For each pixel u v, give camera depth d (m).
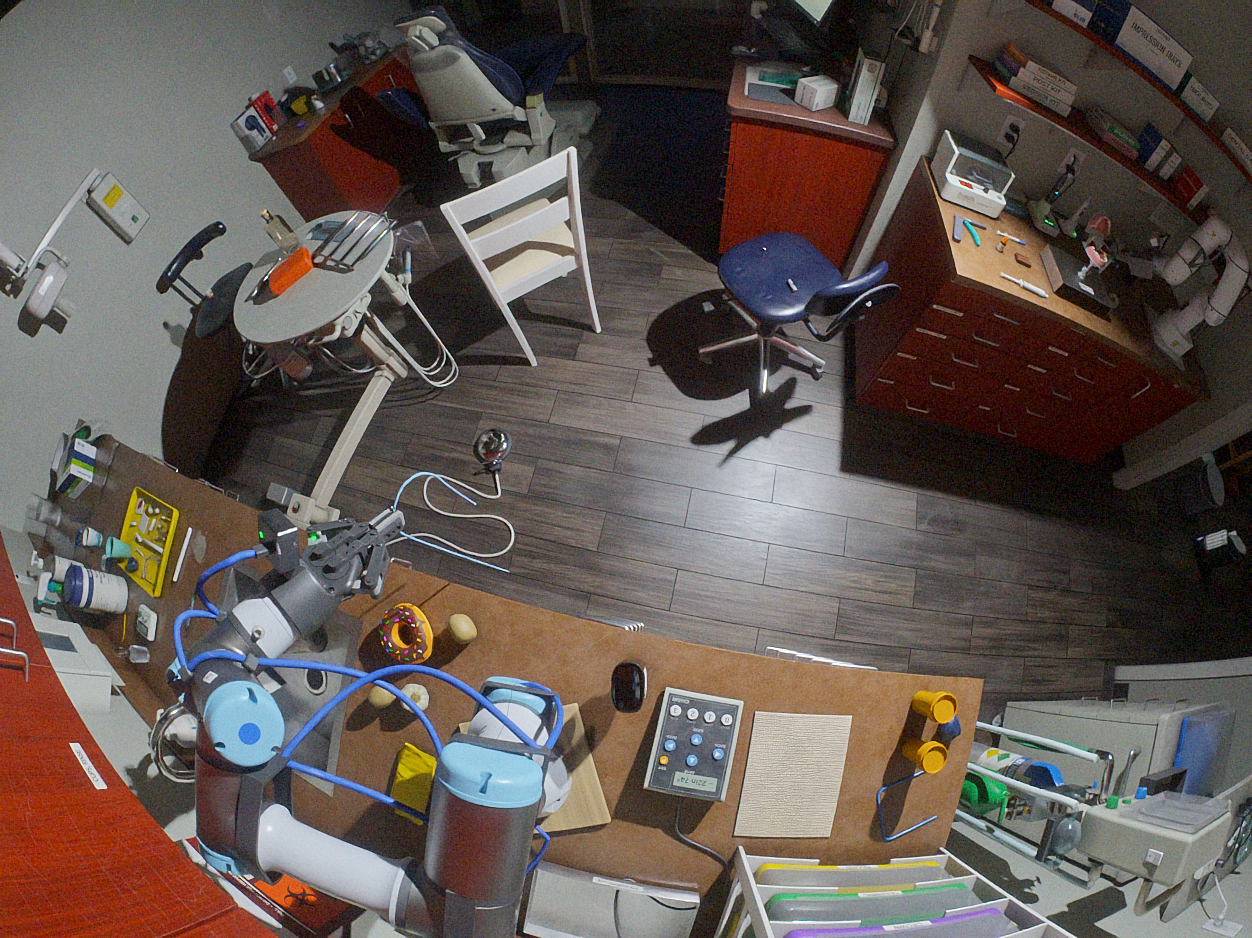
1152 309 0.827
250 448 1.878
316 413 1.904
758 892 0.405
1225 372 0.770
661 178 2.262
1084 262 0.843
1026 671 1.309
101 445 0.915
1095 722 0.750
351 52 1.714
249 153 1.541
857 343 1.685
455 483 1.731
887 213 1.330
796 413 1.736
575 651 0.660
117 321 1.119
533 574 1.596
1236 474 1.326
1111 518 1.459
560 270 1.533
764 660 0.637
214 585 0.722
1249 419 0.646
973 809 0.640
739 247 1.413
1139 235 0.838
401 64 1.888
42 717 0.120
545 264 1.512
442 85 1.378
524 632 0.673
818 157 1.301
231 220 1.618
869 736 0.580
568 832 0.562
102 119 0.597
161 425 1.511
